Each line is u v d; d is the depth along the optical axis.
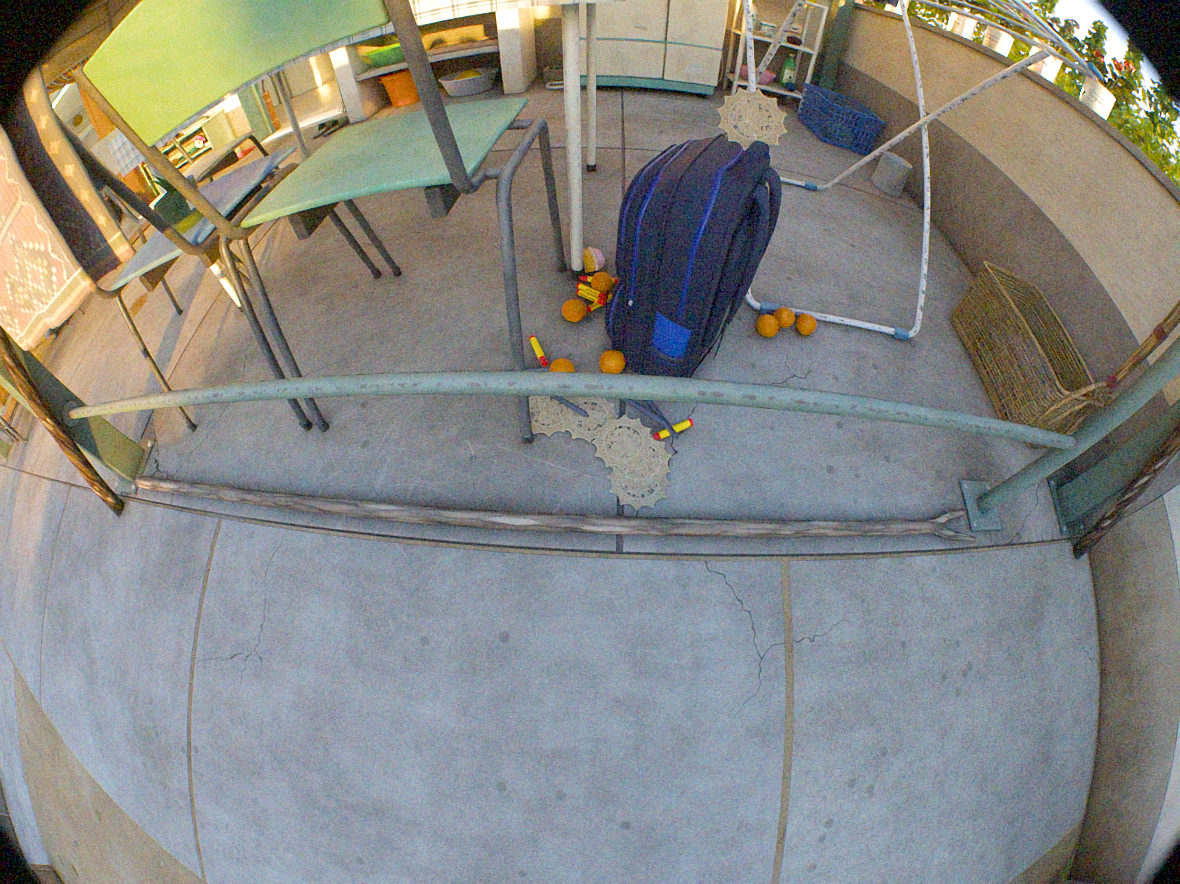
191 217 0.415
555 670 0.582
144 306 1.080
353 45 1.302
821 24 1.164
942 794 0.439
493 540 0.669
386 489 0.706
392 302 0.917
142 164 1.438
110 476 0.712
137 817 0.319
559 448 0.741
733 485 0.712
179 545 0.638
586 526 0.649
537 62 1.854
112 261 0.216
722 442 0.748
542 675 0.578
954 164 0.989
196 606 0.586
